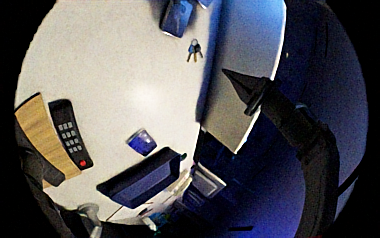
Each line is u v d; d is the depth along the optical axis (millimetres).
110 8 77
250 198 2530
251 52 247
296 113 127
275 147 3594
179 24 179
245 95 176
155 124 296
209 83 414
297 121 123
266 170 3035
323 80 1125
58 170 86
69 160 116
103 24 88
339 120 474
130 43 145
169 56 222
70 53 71
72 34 55
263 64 234
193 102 383
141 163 325
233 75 185
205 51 296
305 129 112
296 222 385
